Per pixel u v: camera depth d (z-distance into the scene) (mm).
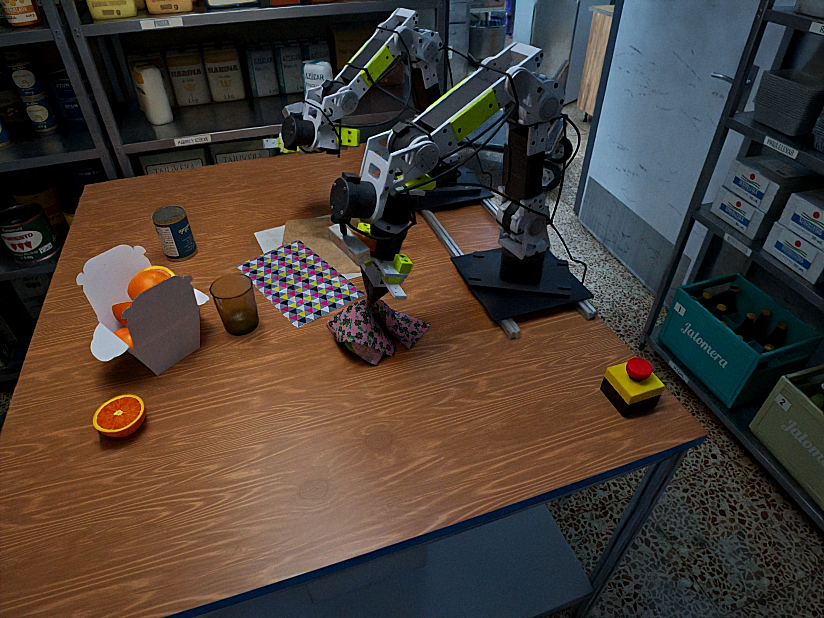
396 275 820
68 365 936
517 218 957
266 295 1093
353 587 1199
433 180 761
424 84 1197
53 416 844
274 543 680
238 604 667
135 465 772
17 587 628
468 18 4004
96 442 804
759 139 1429
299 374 918
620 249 2631
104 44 1744
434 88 1209
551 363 936
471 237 1270
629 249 2558
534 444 801
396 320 942
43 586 631
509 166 928
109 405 815
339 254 1211
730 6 1734
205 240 1268
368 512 715
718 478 1685
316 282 1126
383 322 981
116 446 798
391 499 730
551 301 1033
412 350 964
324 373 920
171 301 852
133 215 1371
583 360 941
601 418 838
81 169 1796
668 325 1985
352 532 692
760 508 1597
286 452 792
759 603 1376
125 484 747
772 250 1497
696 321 1840
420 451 792
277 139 1174
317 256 1202
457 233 1285
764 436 1646
